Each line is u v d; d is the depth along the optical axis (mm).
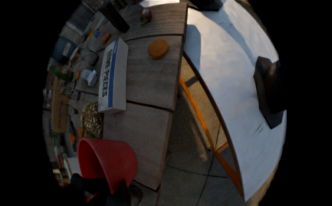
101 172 148
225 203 669
